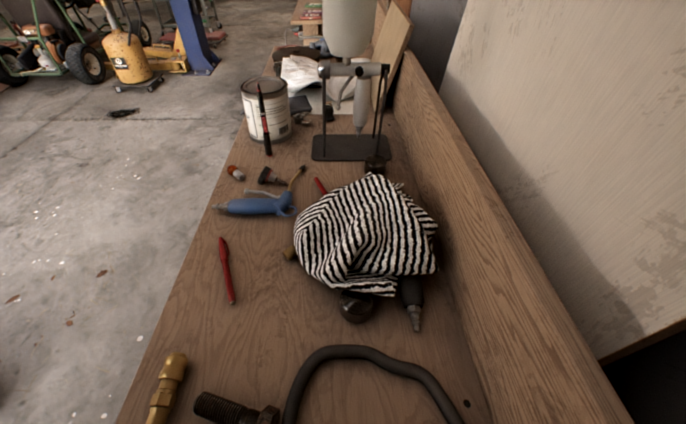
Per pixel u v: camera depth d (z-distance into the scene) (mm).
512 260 287
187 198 1909
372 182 511
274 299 431
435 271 406
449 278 435
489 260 328
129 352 1236
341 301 397
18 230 1746
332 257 412
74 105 2926
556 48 340
